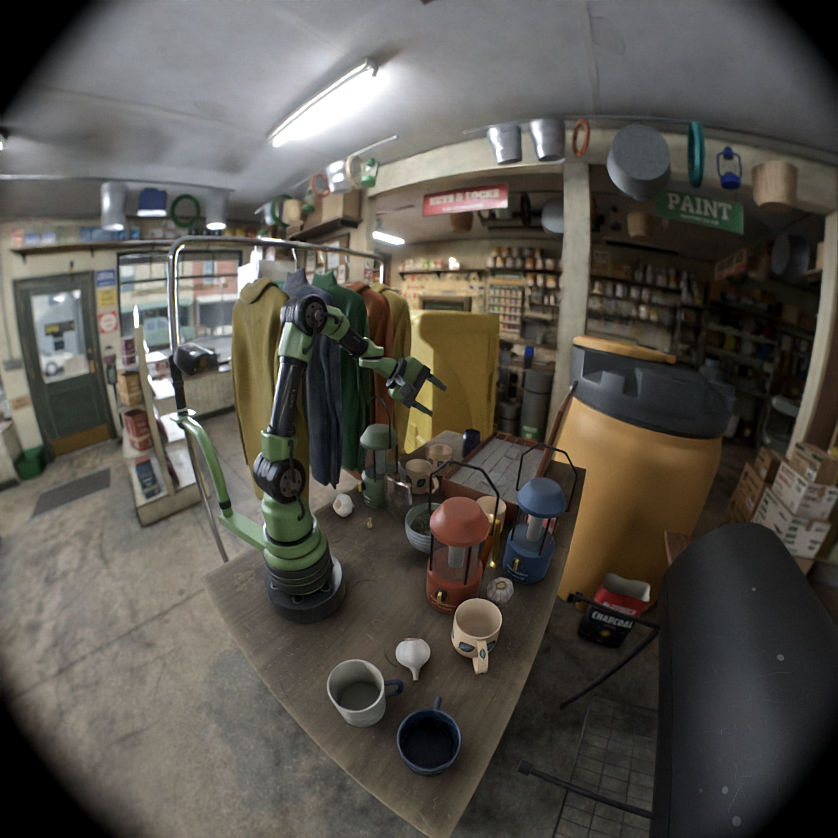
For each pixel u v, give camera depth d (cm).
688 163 105.7
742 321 296.1
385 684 32.7
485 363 220.5
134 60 46.9
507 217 292.7
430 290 644.8
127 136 92.7
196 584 116.8
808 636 14.9
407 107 153.1
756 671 17.5
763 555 32.1
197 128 121.8
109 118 69.6
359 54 97.0
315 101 126.3
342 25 74.7
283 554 44.4
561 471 110.6
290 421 45.0
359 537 73.5
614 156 114.9
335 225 283.4
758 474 125.5
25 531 81.4
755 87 47.8
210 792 35.9
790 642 16.4
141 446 140.6
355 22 74.1
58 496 126.7
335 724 29.7
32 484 122.5
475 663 40.7
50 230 118.3
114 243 192.4
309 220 284.6
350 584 58.5
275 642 41.2
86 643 56.1
